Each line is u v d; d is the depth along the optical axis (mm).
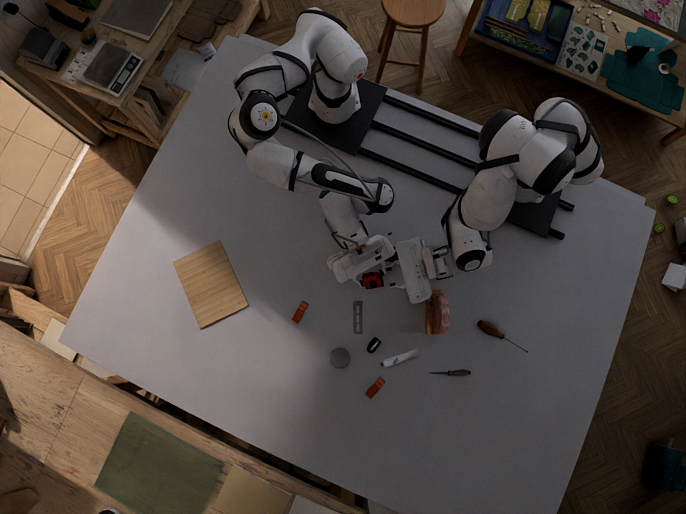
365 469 1293
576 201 1452
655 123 2451
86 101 2119
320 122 1486
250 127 1006
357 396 1336
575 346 1358
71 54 1714
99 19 1746
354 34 2573
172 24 1743
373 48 2554
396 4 1925
